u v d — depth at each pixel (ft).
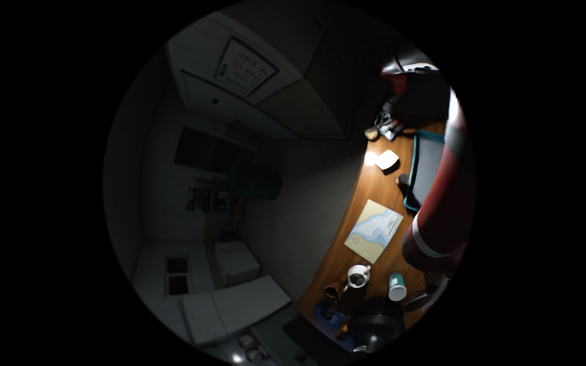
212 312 2.484
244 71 2.111
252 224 8.777
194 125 6.207
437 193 0.224
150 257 3.746
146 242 4.401
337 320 1.337
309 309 1.904
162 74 2.412
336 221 4.323
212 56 1.494
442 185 0.193
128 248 2.142
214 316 2.349
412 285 0.794
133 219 3.259
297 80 2.242
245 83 2.648
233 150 13.140
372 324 0.603
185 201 7.142
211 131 7.258
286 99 3.228
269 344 1.998
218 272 6.443
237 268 6.030
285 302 4.372
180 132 5.642
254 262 7.186
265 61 1.727
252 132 8.400
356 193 1.923
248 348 2.008
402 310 0.624
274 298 4.481
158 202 5.470
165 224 6.033
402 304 0.749
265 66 1.888
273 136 7.755
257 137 9.615
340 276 1.740
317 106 3.124
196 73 2.064
